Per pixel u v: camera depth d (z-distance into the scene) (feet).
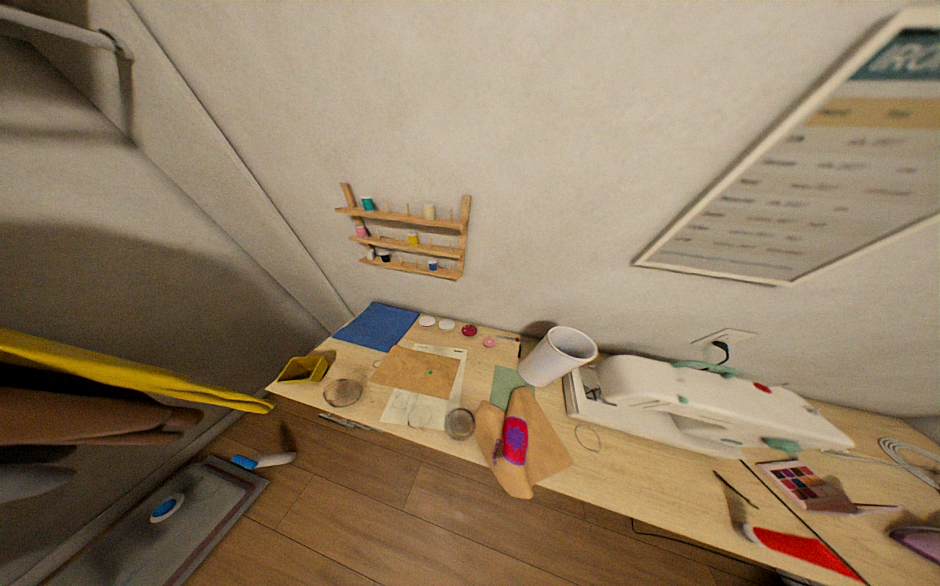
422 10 0.823
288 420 3.289
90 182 1.601
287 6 0.913
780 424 1.073
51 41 1.246
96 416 1.062
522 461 1.356
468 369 2.093
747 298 1.415
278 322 3.421
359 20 0.889
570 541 2.400
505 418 1.645
